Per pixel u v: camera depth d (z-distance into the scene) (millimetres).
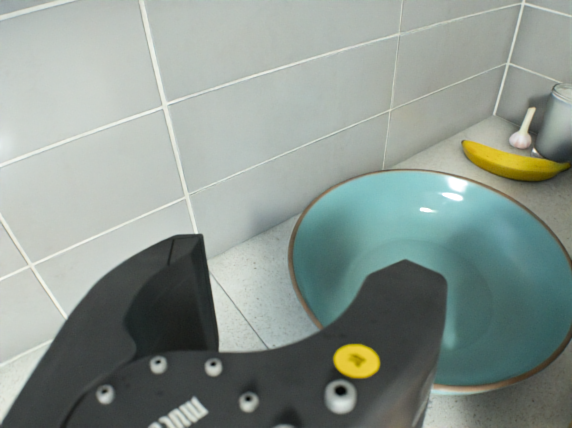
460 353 379
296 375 86
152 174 390
